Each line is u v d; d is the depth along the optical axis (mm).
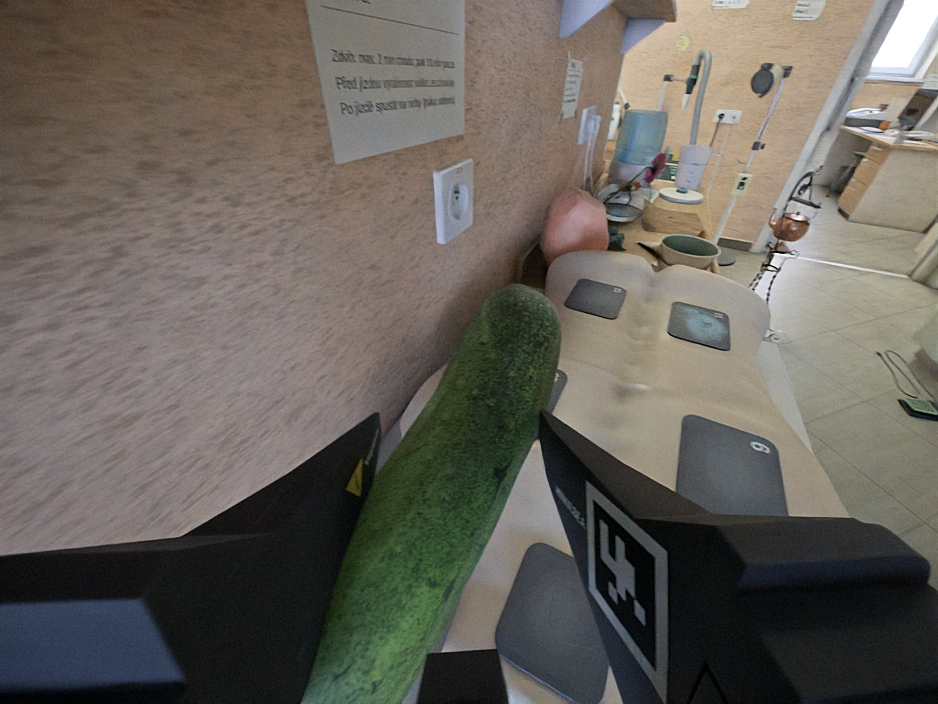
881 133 3963
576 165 1067
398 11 278
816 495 259
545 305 136
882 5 2103
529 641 195
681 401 325
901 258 3097
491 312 133
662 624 63
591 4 587
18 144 130
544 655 190
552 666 187
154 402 195
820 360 1949
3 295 136
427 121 350
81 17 135
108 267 163
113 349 172
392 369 415
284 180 231
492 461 109
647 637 67
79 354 161
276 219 233
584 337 406
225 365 227
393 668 86
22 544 160
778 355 577
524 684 182
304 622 75
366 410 389
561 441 102
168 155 172
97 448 177
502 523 247
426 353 485
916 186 3467
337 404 340
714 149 2801
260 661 62
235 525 67
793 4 2244
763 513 241
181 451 216
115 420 181
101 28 141
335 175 267
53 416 159
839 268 2888
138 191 165
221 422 235
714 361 391
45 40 129
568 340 397
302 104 228
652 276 546
